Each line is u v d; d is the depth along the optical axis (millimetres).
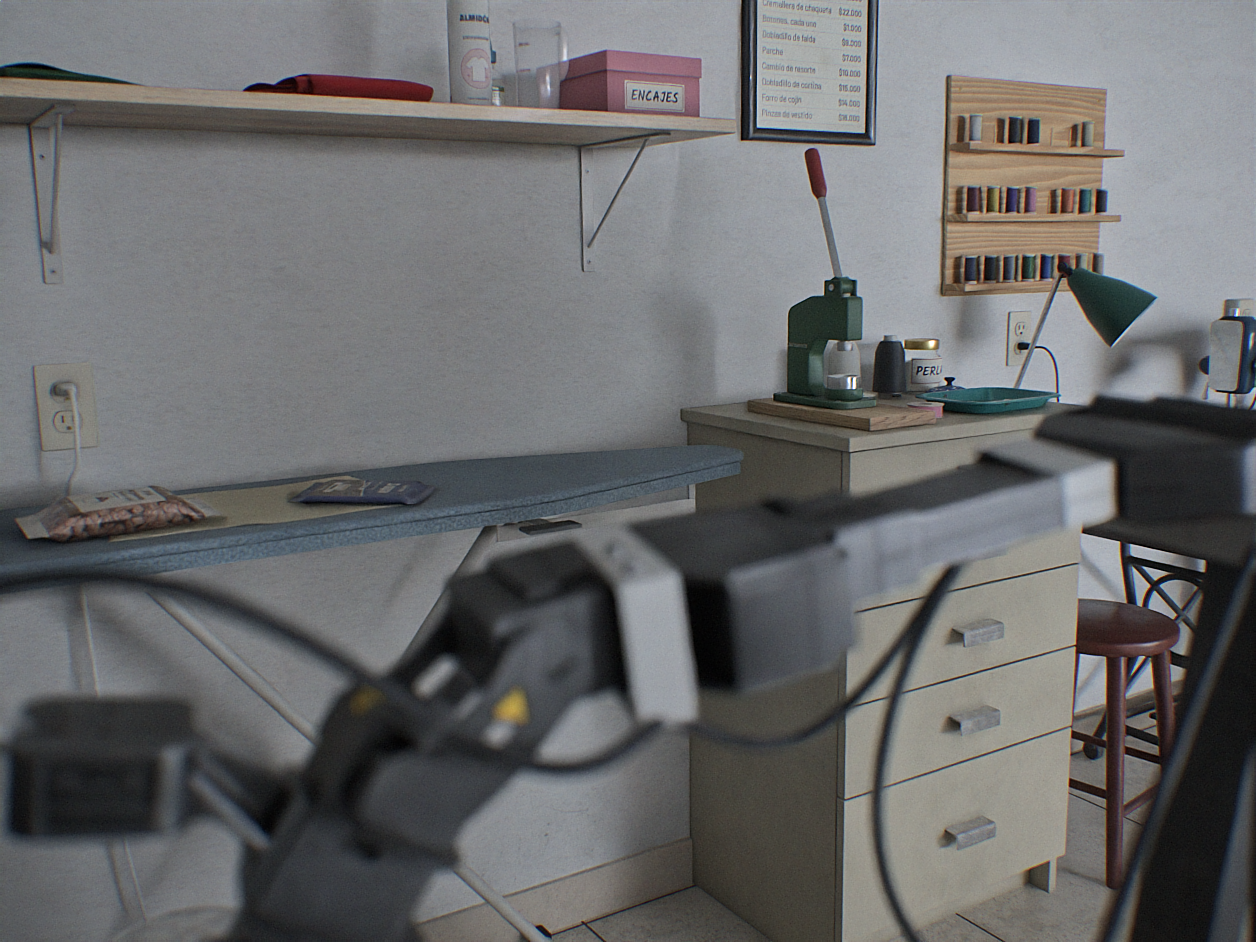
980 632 1950
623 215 2011
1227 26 2795
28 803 314
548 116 1615
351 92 1495
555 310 1968
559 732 2087
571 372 2000
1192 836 535
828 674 1880
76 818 320
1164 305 2815
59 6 1532
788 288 2218
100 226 1592
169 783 325
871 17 2209
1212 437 452
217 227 1671
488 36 1611
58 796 318
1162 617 2345
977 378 2516
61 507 1378
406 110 1511
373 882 357
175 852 1761
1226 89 2826
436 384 1876
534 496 1577
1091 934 2090
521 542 1995
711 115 2076
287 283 1732
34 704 346
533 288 1941
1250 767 516
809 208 2218
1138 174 2700
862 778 1895
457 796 348
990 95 2406
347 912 356
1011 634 2038
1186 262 2837
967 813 2042
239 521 1434
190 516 1403
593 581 370
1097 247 2642
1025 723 2091
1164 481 447
